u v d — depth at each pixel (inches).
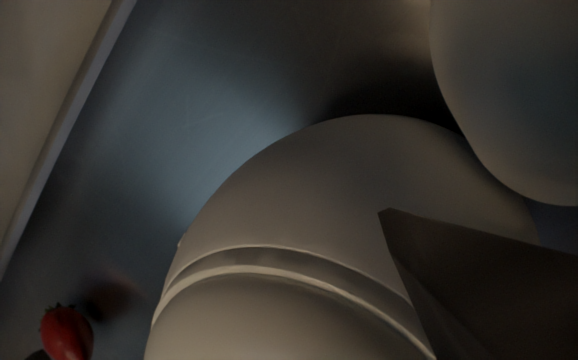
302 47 7.92
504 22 5.01
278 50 8.06
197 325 5.36
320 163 6.03
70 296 12.10
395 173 5.89
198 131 9.11
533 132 4.80
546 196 5.19
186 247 6.25
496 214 6.01
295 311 5.10
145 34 8.72
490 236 2.39
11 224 10.09
